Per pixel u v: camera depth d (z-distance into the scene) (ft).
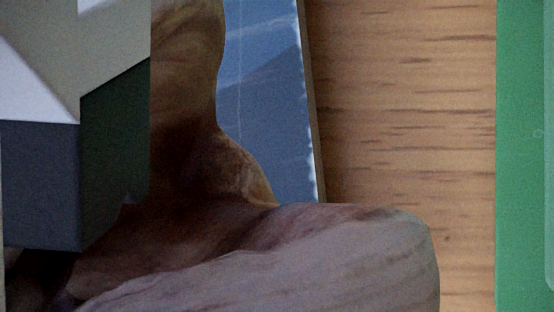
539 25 0.849
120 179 0.331
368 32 0.905
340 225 0.391
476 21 0.884
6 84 0.281
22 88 0.283
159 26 0.401
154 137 0.442
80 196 0.307
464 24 0.886
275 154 0.861
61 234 0.310
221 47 0.453
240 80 0.884
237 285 0.376
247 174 0.475
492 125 0.859
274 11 0.892
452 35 0.886
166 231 0.421
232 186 0.472
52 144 0.306
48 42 0.278
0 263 0.196
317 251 0.384
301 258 0.382
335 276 0.382
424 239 0.409
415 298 0.398
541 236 0.808
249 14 0.897
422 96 0.879
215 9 0.431
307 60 0.903
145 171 0.348
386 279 0.390
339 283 0.382
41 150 0.307
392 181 0.867
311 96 0.894
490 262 0.833
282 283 0.378
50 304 0.377
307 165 0.852
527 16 0.853
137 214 0.432
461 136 0.863
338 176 0.879
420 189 0.860
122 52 0.325
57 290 0.382
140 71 0.338
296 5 0.889
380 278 0.389
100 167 0.317
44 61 0.276
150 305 0.371
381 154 0.875
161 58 0.412
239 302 0.375
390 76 0.890
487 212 0.843
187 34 0.419
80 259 0.400
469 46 0.880
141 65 0.339
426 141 0.869
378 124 0.882
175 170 0.472
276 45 0.884
